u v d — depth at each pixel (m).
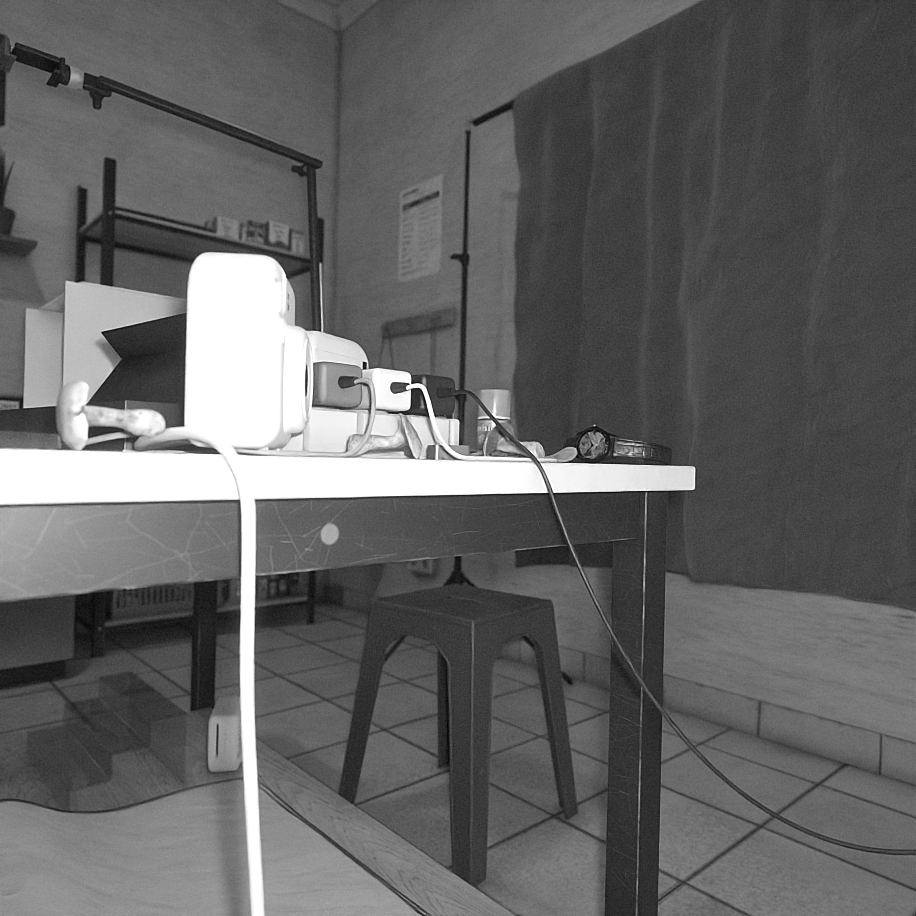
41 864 0.826
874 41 1.470
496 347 2.724
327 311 3.591
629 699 0.716
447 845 1.347
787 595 1.883
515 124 2.244
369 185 3.392
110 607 2.606
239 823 1.014
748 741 1.894
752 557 1.611
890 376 1.457
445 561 2.922
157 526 0.394
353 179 3.498
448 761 1.706
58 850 0.870
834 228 1.537
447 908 0.876
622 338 1.961
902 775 1.675
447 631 1.312
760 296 1.626
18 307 2.683
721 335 1.657
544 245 2.133
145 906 0.827
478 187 2.818
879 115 1.458
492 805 1.508
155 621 2.659
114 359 1.163
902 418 1.443
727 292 1.659
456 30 2.938
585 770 1.691
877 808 1.536
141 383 0.689
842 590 1.521
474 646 1.270
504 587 2.666
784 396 1.609
